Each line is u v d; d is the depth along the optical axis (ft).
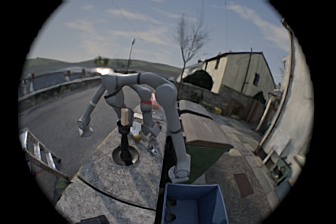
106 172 1.089
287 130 3.372
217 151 2.309
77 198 0.467
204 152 2.318
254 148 7.438
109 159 1.336
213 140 2.173
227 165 5.156
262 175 3.691
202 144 2.142
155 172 1.385
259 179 3.424
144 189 1.042
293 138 2.452
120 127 1.159
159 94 0.892
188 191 1.570
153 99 3.753
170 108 0.934
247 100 16.087
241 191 2.969
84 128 1.449
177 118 1.020
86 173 0.898
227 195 2.940
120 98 1.153
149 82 0.977
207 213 1.144
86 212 0.369
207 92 16.611
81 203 0.442
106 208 0.576
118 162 1.332
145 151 1.790
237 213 1.707
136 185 1.071
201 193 1.629
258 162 5.223
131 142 1.914
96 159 1.217
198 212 1.415
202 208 1.406
